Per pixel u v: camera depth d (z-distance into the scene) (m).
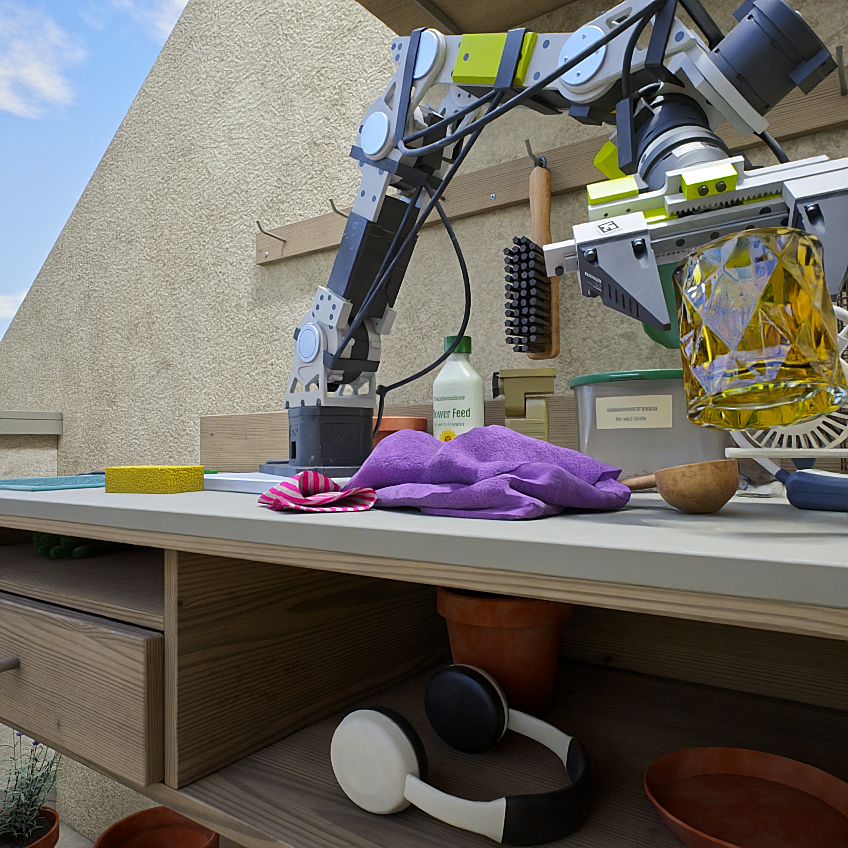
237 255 1.322
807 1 0.758
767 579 0.269
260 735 0.613
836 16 0.742
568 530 0.360
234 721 0.590
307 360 0.745
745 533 0.341
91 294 1.634
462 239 1.020
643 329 0.859
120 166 1.568
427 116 0.658
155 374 1.475
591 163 0.884
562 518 0.419
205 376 1.374
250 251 1.299
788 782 0.533
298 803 0.521
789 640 0.724
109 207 1.593
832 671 0.701
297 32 1.233
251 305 1.295
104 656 0.577
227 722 0.584
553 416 0.886
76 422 1.666
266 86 1.280
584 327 0.905
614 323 0.881
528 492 0.424
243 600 0.601
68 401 1.690
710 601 0.283
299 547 0.423
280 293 1.249
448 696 0.610
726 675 0.760
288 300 1.237
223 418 1.277
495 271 0.986
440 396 0.887
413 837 0.474
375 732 0.496
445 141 0.501
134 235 1.530
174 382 1.435
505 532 0.354
